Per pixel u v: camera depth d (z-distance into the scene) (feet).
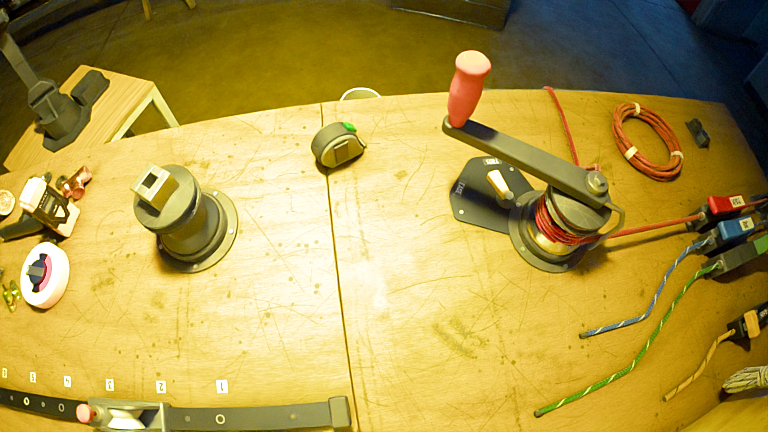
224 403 1.390
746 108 7.113
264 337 1.533
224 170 1.900
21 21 5.184
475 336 1.567
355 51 6.583
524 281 1.684
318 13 7.169
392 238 1.761
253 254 1.700
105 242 1.684
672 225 1.851
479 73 1.155
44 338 1.409
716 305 1.619
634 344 1.540
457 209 1.828
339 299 1.627
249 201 1.822
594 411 1.401
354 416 1.403
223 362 1.471
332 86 6.142
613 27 7.801
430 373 1.493
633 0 8.884
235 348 1.503
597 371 1.487
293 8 7.268
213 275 1.644
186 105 5.934
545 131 2.100
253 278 1.649
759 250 1.563
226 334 1.527
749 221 1.596
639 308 1.624
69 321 1.472
